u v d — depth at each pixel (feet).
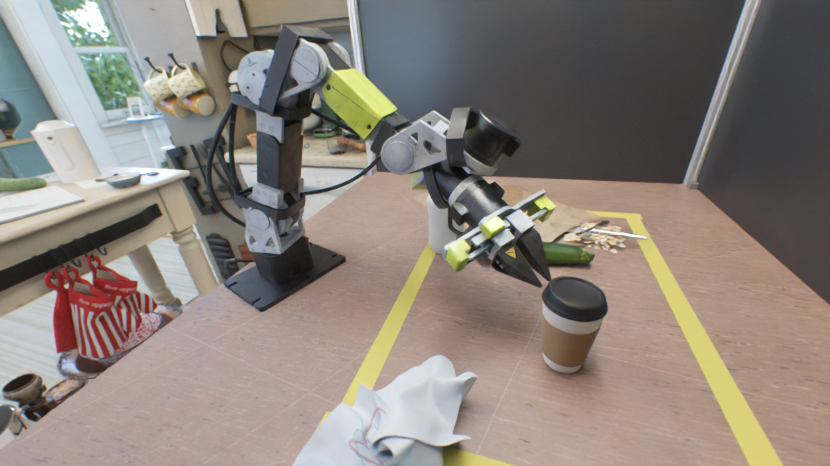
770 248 1.919
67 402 1.310
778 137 1.943
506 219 1.327
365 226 2.541
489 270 1.933
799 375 1.227
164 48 4.347
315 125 5.428
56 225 3.101
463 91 3.085
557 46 2.711
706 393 1.187
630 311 1.571
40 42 7.708
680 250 2.000
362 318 1.637
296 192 1.821
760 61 2.164
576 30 2.625
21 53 7.852
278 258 1.805
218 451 1.107
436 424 1.069
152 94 4.236
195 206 5.638
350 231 2.481
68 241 3.195
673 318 1.515
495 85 2.982
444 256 1.294
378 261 2.090
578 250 1.863
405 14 2.927
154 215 3.905
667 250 2.008
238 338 1.566
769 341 1.371
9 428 3.034
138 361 1.476
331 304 1.746
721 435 1.059
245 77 1.354
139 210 3.759
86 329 3.174
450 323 1.571
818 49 1.728
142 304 3.695
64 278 3.195
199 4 4.057
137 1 4.144
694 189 2.794
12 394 3.348
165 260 8.118
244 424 1.186
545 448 1.055
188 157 5.145
